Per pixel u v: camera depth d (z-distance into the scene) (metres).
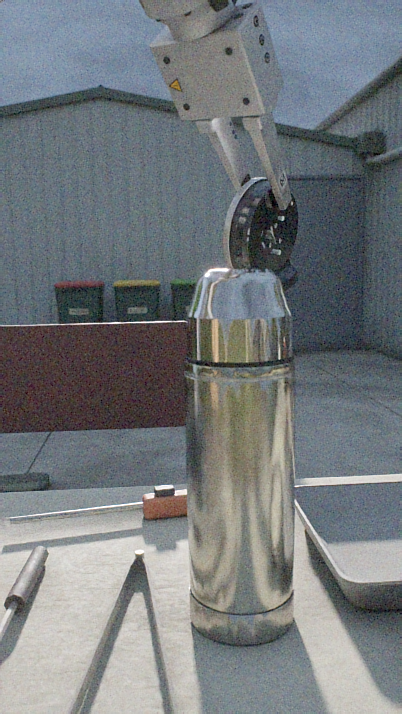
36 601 0.589
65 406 1.261
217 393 0.484
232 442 0.487
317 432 3.944
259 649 0.509
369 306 7.592
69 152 7.037
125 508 0.768
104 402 1.267
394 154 6.500
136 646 0.516
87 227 7.174
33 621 0.556
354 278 7.502
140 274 7.304
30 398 1.253
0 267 7.158
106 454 3.564
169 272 7.329
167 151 7.126
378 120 7.221
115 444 3.761
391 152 6.574
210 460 0.496
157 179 7.153
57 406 1.260
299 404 4.732
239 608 0.508
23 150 6.968
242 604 0.507
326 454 3.490
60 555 0.682
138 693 0.460
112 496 0.854
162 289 7.325
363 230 7.409
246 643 0.512
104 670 0.487
